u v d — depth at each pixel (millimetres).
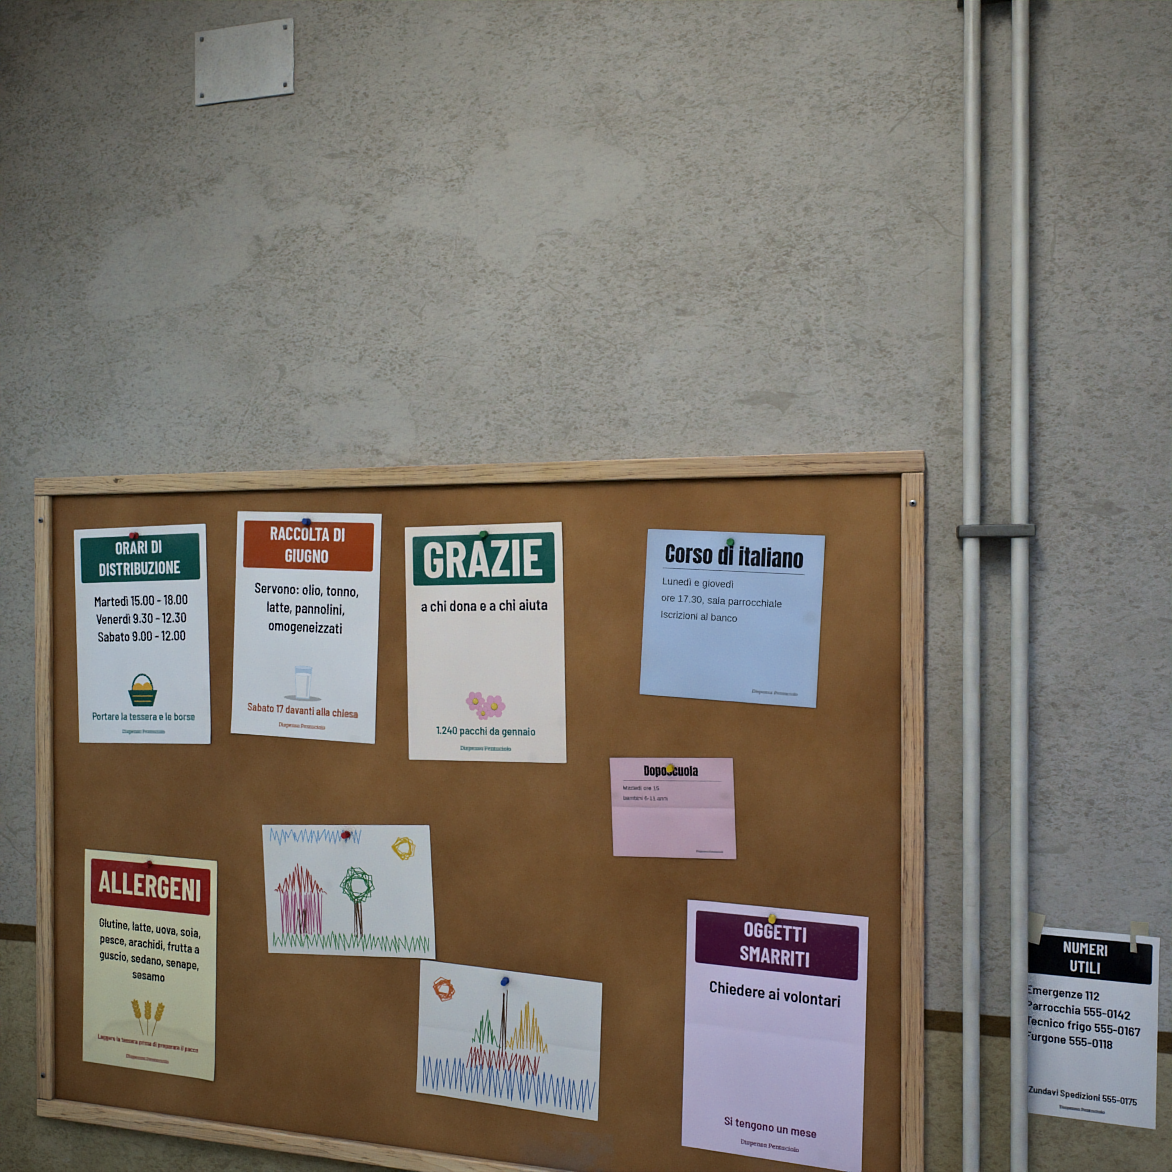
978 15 1240
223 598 1519
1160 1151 1232
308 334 1497
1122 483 1238
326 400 1491
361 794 1468
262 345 1515
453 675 1432
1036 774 1263
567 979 1395
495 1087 1420
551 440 1409
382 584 1458
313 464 1496
